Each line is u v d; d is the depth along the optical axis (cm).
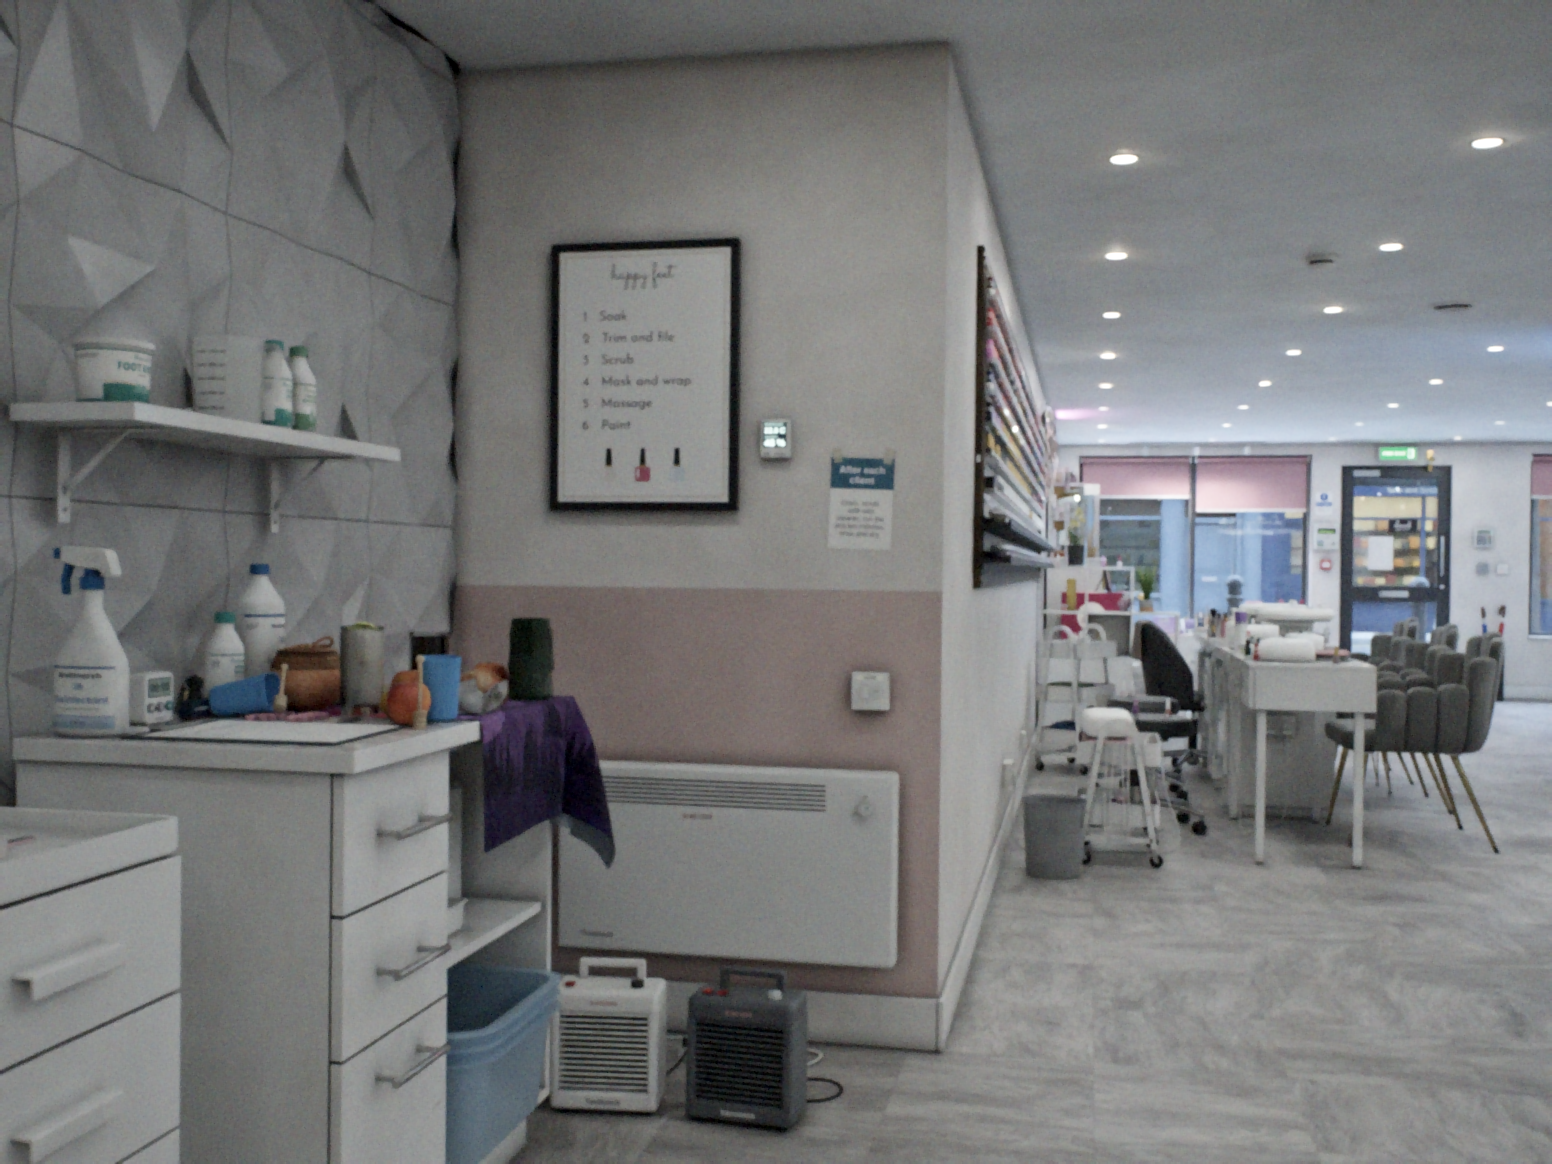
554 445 351.2
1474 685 583.6
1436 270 578.2
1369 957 422.0
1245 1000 378.1
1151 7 312.4
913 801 336.7
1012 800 628.7
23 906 146.8
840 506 339.6
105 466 232.9
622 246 347.2
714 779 337.5
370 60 313.3
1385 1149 281.0
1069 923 458.9
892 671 337.5
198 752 198.8
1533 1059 334.3
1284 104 375.9
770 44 336.9
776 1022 285.7
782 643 342.7
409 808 214.6
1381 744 590.6
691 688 347.2
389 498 325.7
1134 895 499.7
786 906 334.3
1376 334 733.5
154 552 242.2
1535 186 452.3
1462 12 313.3
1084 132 401.7
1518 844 602.6
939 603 335.2
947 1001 342.3
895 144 336.6
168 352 244.3
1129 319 697.8
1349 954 425.1
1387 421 1147.5
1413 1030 354.7
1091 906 482.5
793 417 341.9
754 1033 287.1
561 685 353.8
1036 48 337.6
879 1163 271.8
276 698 234.5
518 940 277.1
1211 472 1375.3
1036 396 879.7
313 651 243.8
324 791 196.2
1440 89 363.0
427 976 221.2
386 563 324.4
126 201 235.0
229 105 263.8
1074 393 989.3
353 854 198.4
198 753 198.8
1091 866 548.1
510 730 244.8
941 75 334.4
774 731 343.2
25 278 213.9
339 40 300.3
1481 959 421.1
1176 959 417.5
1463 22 318.9
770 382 342.9
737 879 336.6
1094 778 549.5
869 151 337.8
